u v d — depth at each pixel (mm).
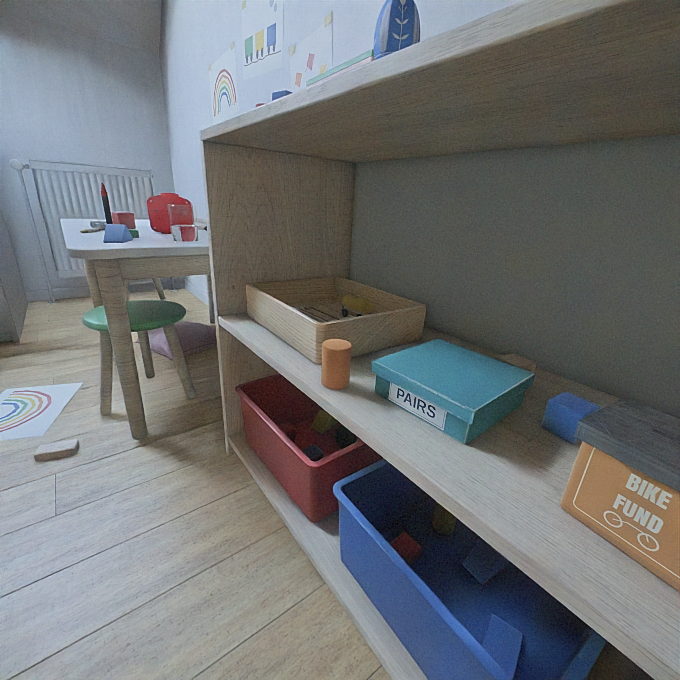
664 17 174
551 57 225
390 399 450
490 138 481
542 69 244
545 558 258
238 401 848
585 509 283
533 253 554
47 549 629
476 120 390
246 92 1264
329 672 484
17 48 1673
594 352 512
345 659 499
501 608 515
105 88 1903
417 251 737
